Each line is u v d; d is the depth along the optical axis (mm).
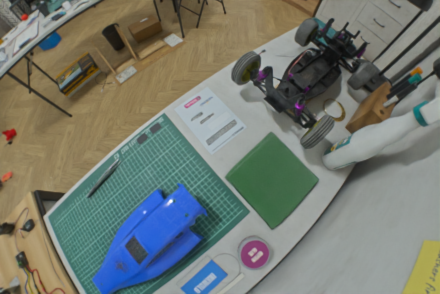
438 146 151
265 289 253
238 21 1660
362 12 1220
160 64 1426
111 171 325
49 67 1503
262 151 336
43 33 613
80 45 1600
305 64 359
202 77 1369
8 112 1301
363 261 150
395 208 165
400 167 209
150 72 1395
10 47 611
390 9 979
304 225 300
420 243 101
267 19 1694
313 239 281
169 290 258
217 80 407
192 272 268
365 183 275
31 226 290
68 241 274
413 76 213
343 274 159
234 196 317
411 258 99
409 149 213
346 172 334
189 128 364
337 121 372
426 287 68
